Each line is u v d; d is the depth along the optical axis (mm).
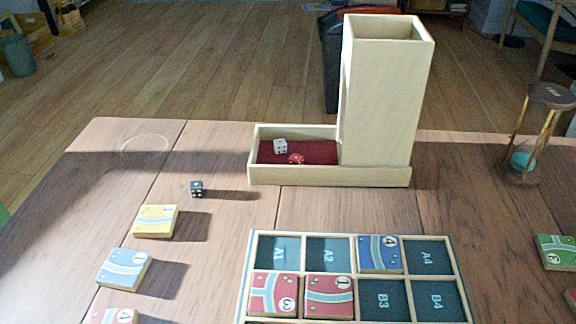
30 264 398
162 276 389
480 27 2976
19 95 2269
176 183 500
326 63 1810
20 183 1621
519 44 2735
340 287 359
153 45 2806
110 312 346
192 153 550
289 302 348
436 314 345
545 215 444
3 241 423
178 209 464
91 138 584
